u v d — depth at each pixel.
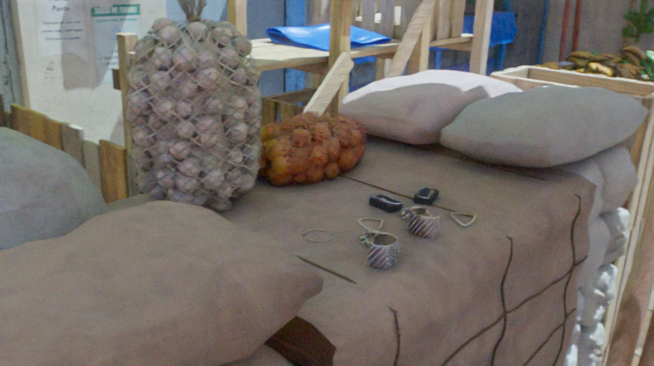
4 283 0.725
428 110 1.754
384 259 1.138
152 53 1.246
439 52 5.490
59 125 2.145
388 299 1.069
